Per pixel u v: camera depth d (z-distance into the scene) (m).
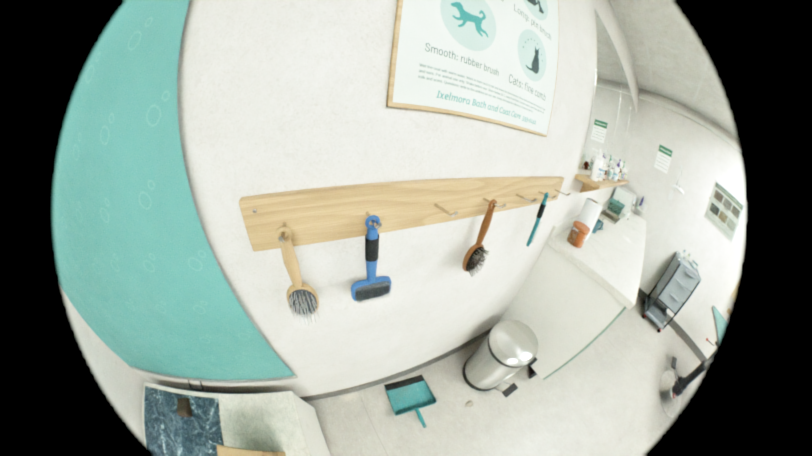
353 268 0.442
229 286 0.328
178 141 0.173
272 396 0.492
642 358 0.668
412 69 0.286
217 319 0.321
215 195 0.252
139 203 0.161
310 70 0.237
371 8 0.216
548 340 0.854
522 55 0.343
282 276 0.375
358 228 0.375
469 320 0.929
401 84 0.292
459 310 0.798
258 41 0.181
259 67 0.202
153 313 0.224
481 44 0.300
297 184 0.310
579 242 0.783
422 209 0.417
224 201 0.264
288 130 0.266
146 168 0.153
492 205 0.464
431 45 0.274
